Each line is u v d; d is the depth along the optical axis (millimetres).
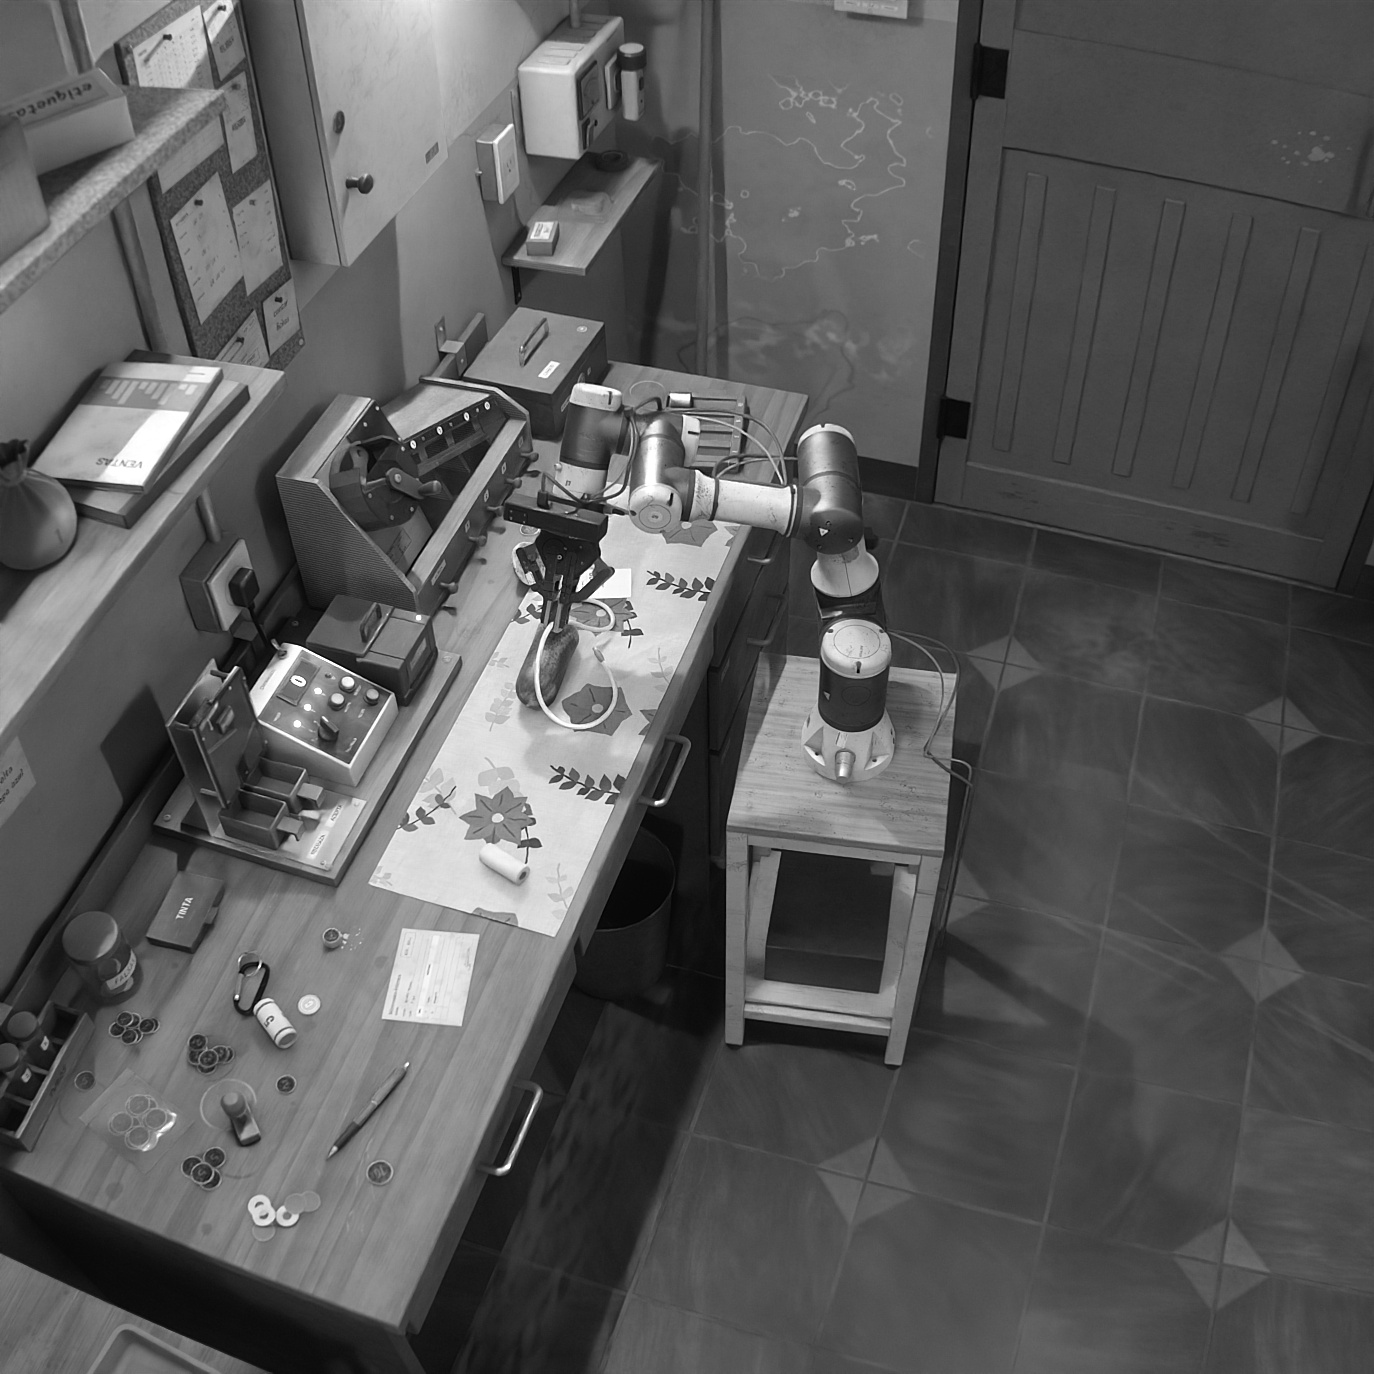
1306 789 2775
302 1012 1644
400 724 1906
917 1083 2407
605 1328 2146
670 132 2886
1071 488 3195
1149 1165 2280
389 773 1852
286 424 1983
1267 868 2657
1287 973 2503
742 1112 2386
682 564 2109
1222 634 3059
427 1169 1515
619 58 2489
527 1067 1715
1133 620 3094
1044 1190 2264
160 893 1760
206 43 1566
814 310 3085
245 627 1977
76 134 1225
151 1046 1618
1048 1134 2330
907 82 2645
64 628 1313
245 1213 1481
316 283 1967
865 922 2327
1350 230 2552
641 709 1931
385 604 2015
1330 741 2852
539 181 2616
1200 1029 2441
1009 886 2661
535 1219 2271
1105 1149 2305
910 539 3281
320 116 1707
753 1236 2240
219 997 1661
